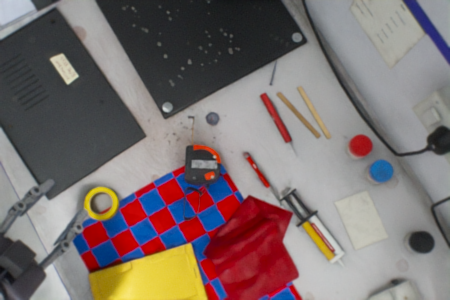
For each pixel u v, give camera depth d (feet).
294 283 3.046
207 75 3.238
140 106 3.234
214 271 3.042
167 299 2.984
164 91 3.210
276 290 3.031
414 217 3.144
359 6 2.774
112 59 3.290
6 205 5.682
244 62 3.263
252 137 3.215
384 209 3.148
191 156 3.048
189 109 3.239
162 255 3.016
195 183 3.043
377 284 3.059
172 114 3.194
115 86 3.255
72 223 2.719
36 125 3.186
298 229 3.110
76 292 3.001
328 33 3.279
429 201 3.165
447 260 3.098
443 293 3.059
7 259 2.209
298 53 3.334
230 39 3.291
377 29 2.730
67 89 3.237
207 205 3.118
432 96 2.375
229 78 3.239
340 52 3.264
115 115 3.213
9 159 3.144
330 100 3.277
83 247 3.049
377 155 3.214
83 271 3.026
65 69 3.262
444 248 3.112
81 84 3.246
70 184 3.095
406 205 3.157
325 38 3.355
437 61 2.411
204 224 3.095
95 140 3.178
